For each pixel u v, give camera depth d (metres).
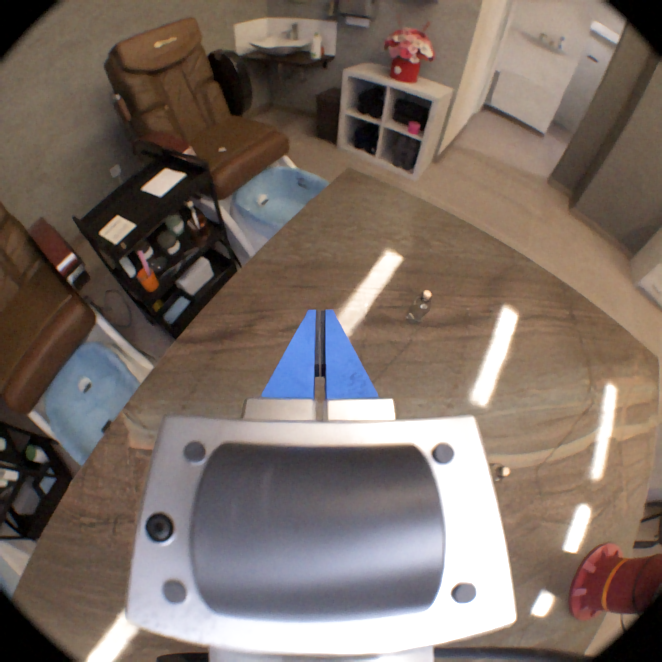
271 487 0.052
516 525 0.484
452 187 2.382
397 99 1.997
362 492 0.052
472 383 0.631
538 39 2.165
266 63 2.441
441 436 0.079
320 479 0.054
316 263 0.755
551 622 0.354
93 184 1.762
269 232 1.573
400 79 1.786
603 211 2.165
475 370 0.646
